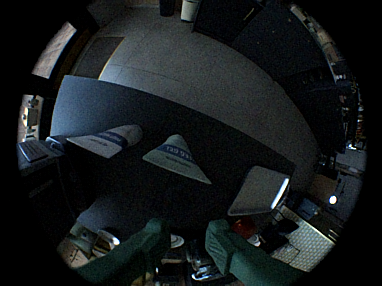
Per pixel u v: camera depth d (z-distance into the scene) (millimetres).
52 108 421
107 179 188
